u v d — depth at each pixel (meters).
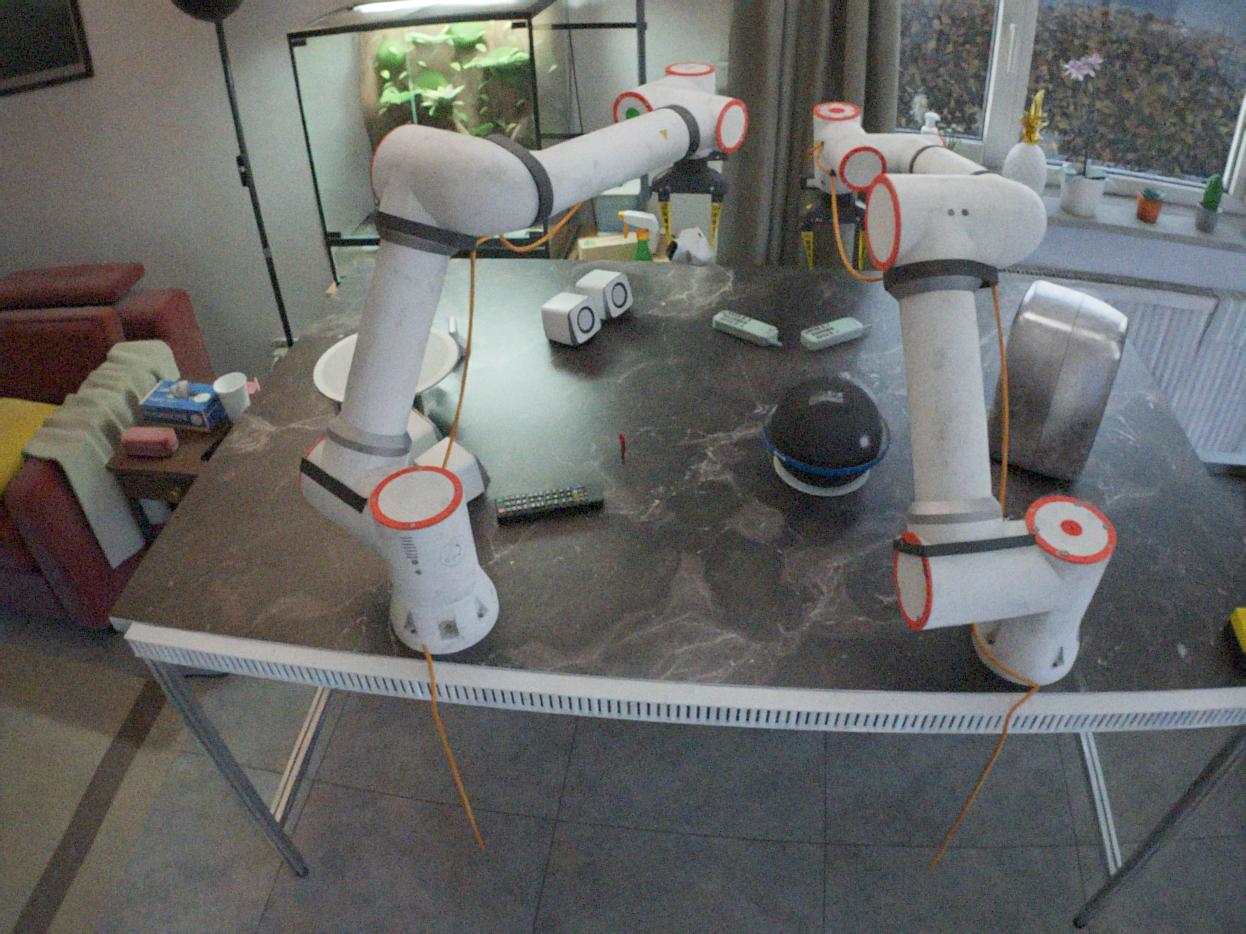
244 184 2.304
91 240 2.749
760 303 1.819
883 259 0.995
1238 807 1.730
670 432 1.477
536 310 1.822
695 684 1.076
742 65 1.894
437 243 1.023
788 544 1.260
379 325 1.050
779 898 1.707
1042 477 1.355
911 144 1.282
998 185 0.948
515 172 0.945
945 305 0.946
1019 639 1.021
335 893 1.722
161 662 1.250
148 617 1.167
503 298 1.870
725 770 1.968
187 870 1.738
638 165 1.072
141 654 1.166
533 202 0.963
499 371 1.642
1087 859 1.695
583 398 1.563
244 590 1.211
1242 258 2.214
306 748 1.782
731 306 1.811
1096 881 1.648
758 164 1.990
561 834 1.849
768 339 1.672
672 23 2.106
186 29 2.225
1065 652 1.018
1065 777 1.874
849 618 1.145
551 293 1.879
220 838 1.812
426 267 1.039
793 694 1.057
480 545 1.277
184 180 2.563
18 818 1.789
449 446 1.121
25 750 1.954
